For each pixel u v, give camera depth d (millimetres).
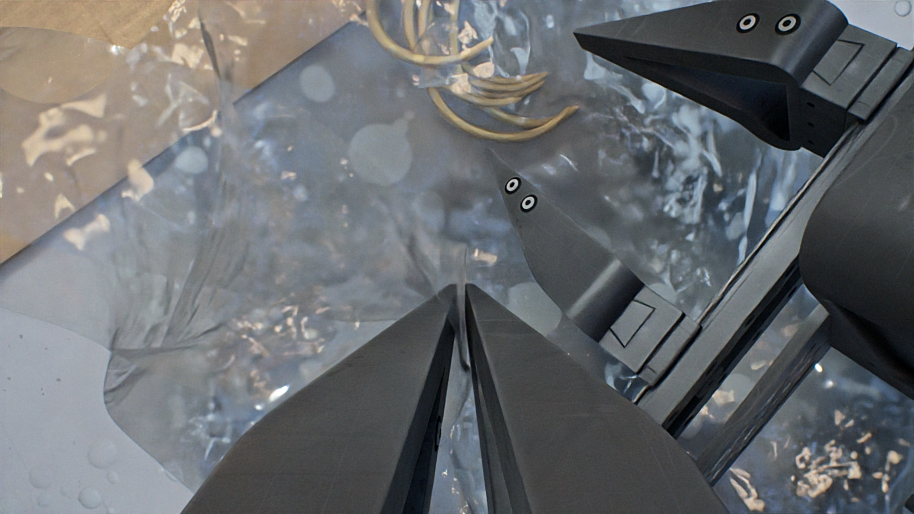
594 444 80
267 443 79
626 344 174
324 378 95
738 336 170
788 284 185
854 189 80
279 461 76
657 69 214
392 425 84
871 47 166
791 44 167
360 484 73
